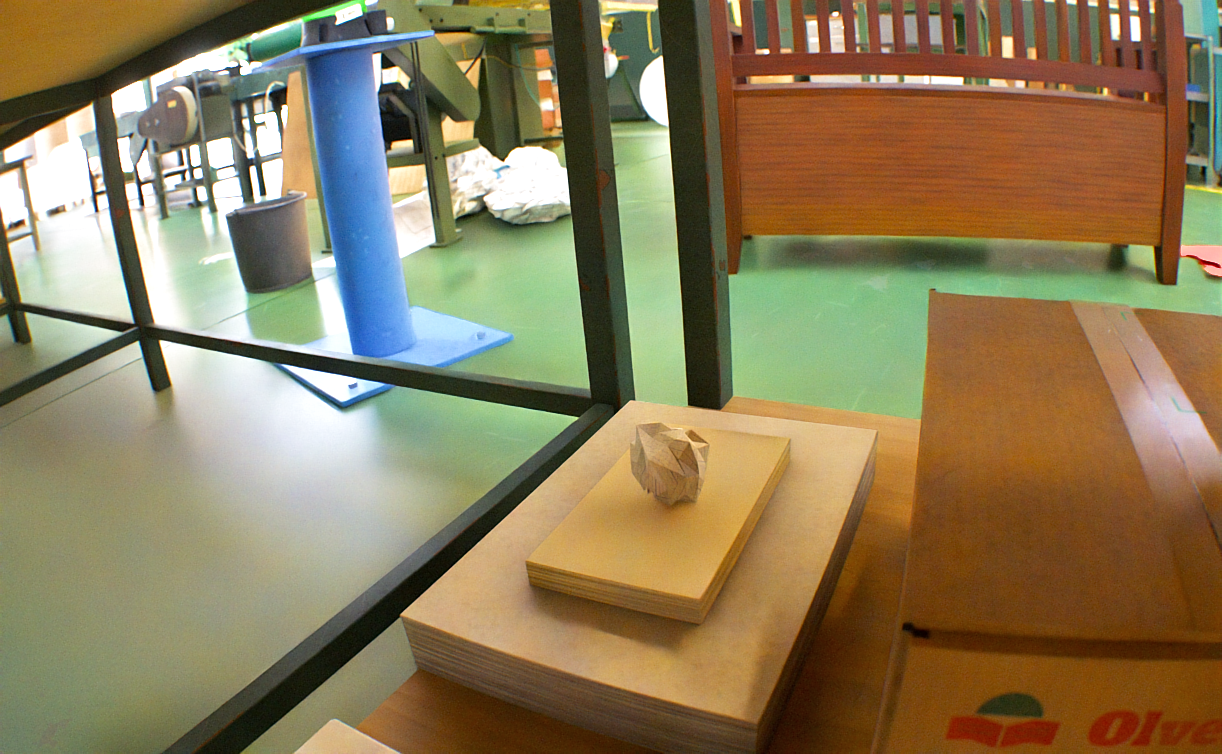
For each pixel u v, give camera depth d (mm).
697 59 690
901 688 220
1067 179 1607
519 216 2739
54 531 989
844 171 1769
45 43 754
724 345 812
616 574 464
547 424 1237
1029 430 315
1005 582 224
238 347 1296
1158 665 178
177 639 762
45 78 1040
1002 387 358
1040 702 201
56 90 1203
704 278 775
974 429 323
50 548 941
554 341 1597
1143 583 206
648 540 495
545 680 424
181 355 1783
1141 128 1492
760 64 1736
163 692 675
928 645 211
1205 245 1940
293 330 1868
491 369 1484
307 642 539
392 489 1079
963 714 214
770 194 1842
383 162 1484
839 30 5882
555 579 479
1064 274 1739
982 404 344
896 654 217
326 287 2251
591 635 440
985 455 301
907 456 688
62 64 968
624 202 3034
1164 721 183
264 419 1353
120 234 1409
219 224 4060
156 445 1278
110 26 815
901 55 1631
